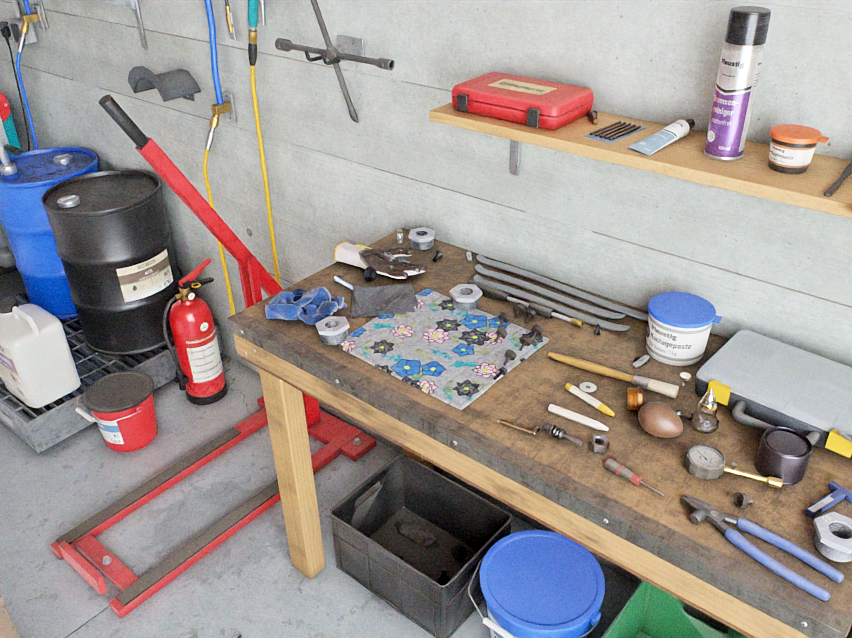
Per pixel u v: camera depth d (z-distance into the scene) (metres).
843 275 1.400
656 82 1.471
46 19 2.883
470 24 1.685
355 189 2.164
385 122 1.979
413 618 2.003
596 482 1.252
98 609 2.072
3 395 2.861
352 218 2.226
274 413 1.859
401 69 1.867
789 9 1.272
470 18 1.679
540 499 1.292
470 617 2.026
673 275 1.626
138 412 2.521
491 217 1.883
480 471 1.366
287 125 2.237
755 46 1.220
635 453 1.309
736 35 1.218
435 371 1.518
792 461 1.213
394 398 1.451
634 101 1.516
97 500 2.421
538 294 1.776
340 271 1.893
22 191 2.793
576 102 1.492
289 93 2.172
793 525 1.165
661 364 1.530
